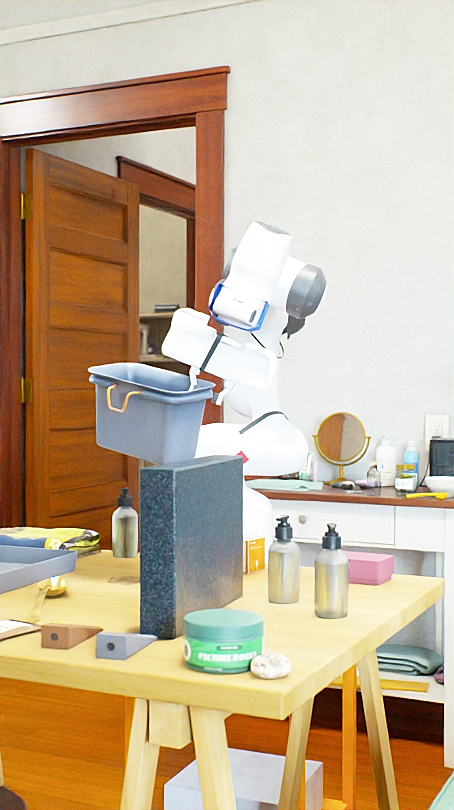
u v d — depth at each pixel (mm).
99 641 1267
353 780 2261
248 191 3572
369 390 3395
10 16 3993
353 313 3415
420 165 3312
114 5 3792
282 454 2100
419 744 3067
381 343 3375
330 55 3437
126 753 2072
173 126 3748
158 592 1363
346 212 3420
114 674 1219
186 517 1394
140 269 7235
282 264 1743
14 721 3265
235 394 2188
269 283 1738
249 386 1748
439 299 3291
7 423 4069
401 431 3350
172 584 1356
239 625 1202
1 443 4042
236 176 3591
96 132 3887
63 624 1328
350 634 1392
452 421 3279
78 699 3493
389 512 2946
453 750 2875
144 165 5160
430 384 3307
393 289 3355
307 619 1480
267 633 1396
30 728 3198
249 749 3018
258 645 1220
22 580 1706
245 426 2131
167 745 1235
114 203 4692
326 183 3449
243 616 1249
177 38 3682
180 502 1372
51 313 4248
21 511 4171
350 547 3430
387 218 3361
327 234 3450
